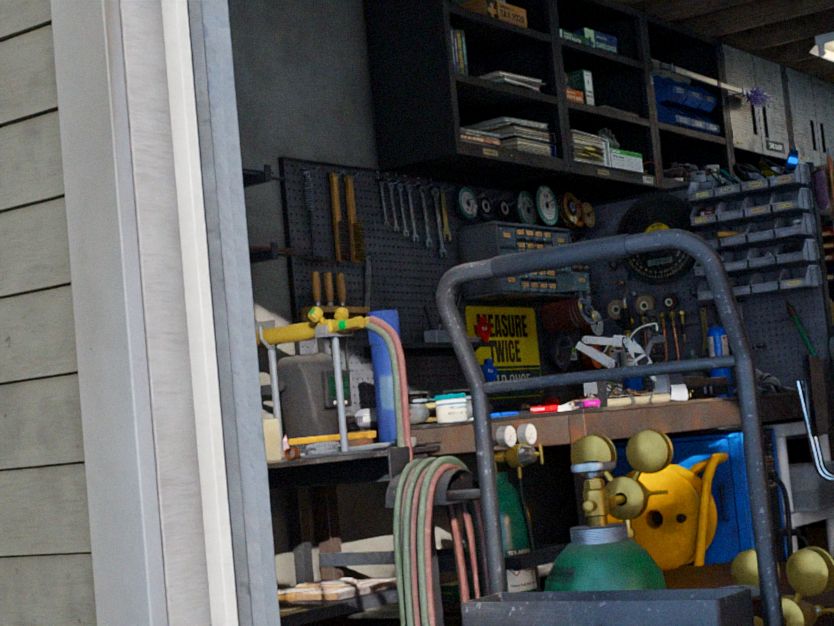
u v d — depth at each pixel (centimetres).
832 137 760.3
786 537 507.5
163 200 193.9
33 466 199.5
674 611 181.6
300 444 409.2
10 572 202.2
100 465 189.1
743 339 187.4
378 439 438.8
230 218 211.1
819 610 215.8
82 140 191.8
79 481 194.4
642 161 601.2
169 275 193.1
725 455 475.9
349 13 501.1
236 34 454.0
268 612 206.7
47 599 197.4
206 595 191.3
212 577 191.3
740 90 653.3
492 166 532.5
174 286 193.5
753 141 678.4
